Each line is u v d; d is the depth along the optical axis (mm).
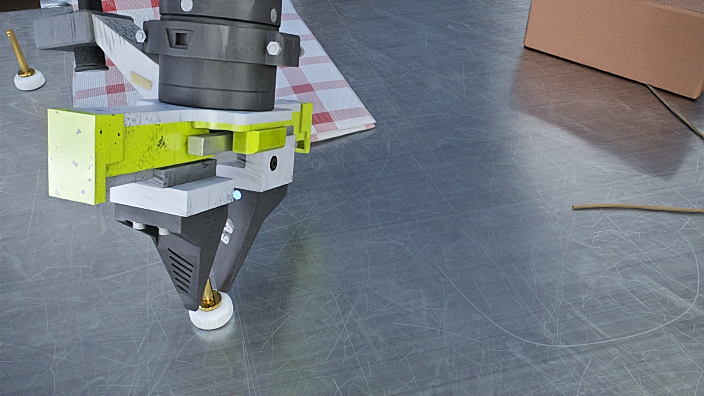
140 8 615
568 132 470
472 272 359
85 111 217
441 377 304
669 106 493
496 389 299
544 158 444
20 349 320
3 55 579
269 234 385
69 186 217
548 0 540
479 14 640
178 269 292
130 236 385
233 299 345
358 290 349
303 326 330
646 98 507
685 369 306
